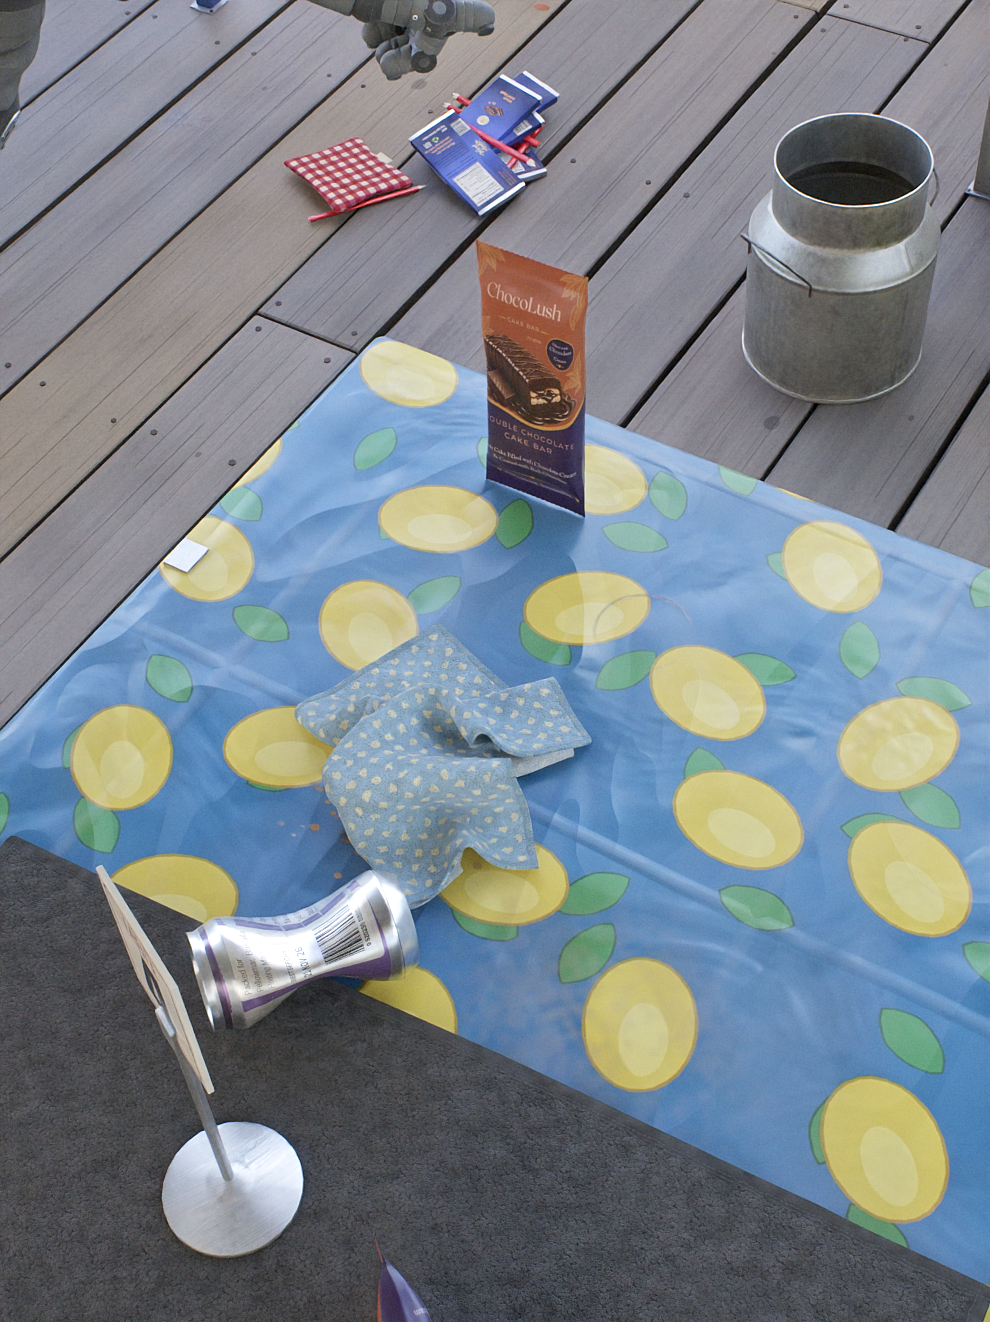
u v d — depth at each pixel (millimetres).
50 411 2444
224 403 2436
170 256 2633
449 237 2626
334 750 1102
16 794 1135
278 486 1290
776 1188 950
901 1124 975
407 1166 967
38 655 2181
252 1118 988
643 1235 938
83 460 2383
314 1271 936
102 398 2455
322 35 2961
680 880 1074
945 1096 983
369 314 2531
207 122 2829
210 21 2998
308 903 1076
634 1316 913
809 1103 985
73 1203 963
